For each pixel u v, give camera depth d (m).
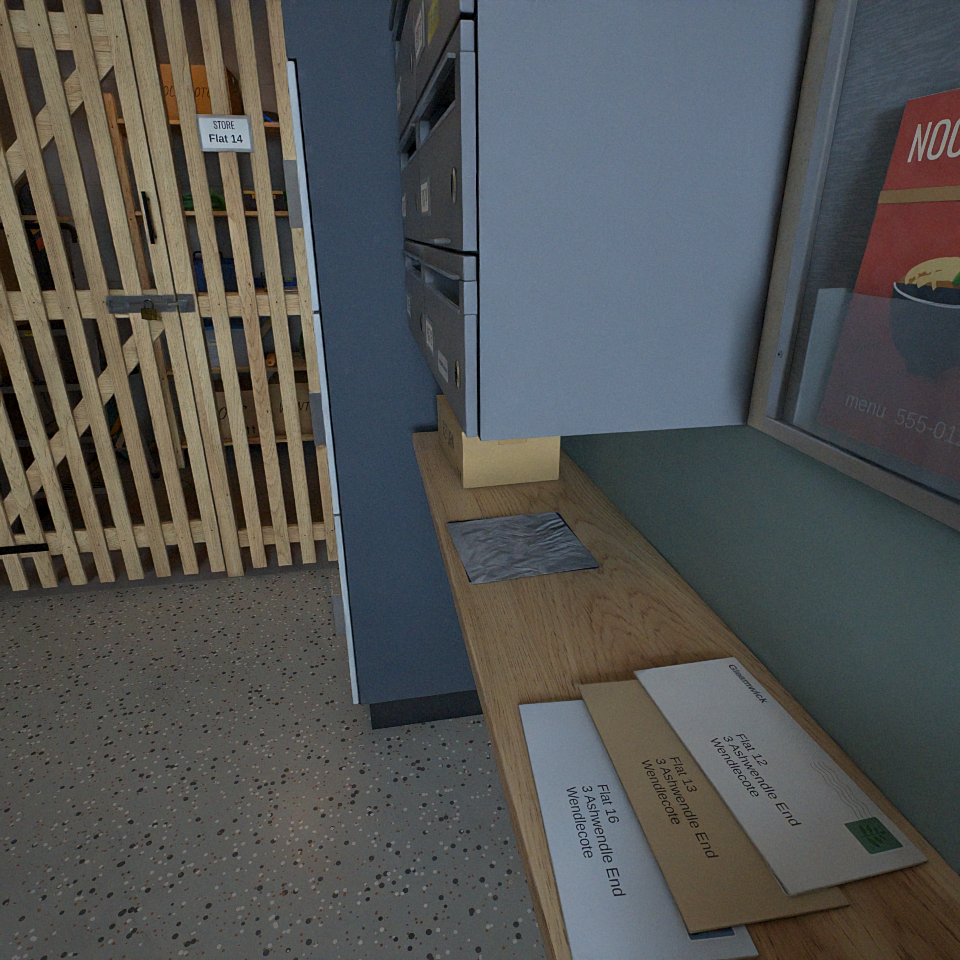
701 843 0.428
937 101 0.368
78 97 1.823
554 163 0.490
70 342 2.041
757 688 0.574
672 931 0.378
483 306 0.520
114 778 1.558
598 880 0.407
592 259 0.523
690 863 0.414
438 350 0.721
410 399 1.374
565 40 0.460
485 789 1.525
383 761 1.606
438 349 0.725
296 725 1.723
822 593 0.525
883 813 0.453
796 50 0.493
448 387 0.660
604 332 0.549
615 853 0.425
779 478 0.570
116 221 1.940
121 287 3.591
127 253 1.978
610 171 0.500
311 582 2.418
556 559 0.803
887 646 0.461
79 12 1.740
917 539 0.428
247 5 1.805
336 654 2.009
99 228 3.463
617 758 0.495
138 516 2.975
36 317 1.995
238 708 1.784
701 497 0.709
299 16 1.085
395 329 1.312
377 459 1.411
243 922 1.234
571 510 0.946
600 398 0.571
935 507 0.391
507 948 1.189
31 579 2.443
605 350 0.555
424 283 0.829
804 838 0.431
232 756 1.622
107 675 1.918
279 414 3.634
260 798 1.503
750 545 0.622
